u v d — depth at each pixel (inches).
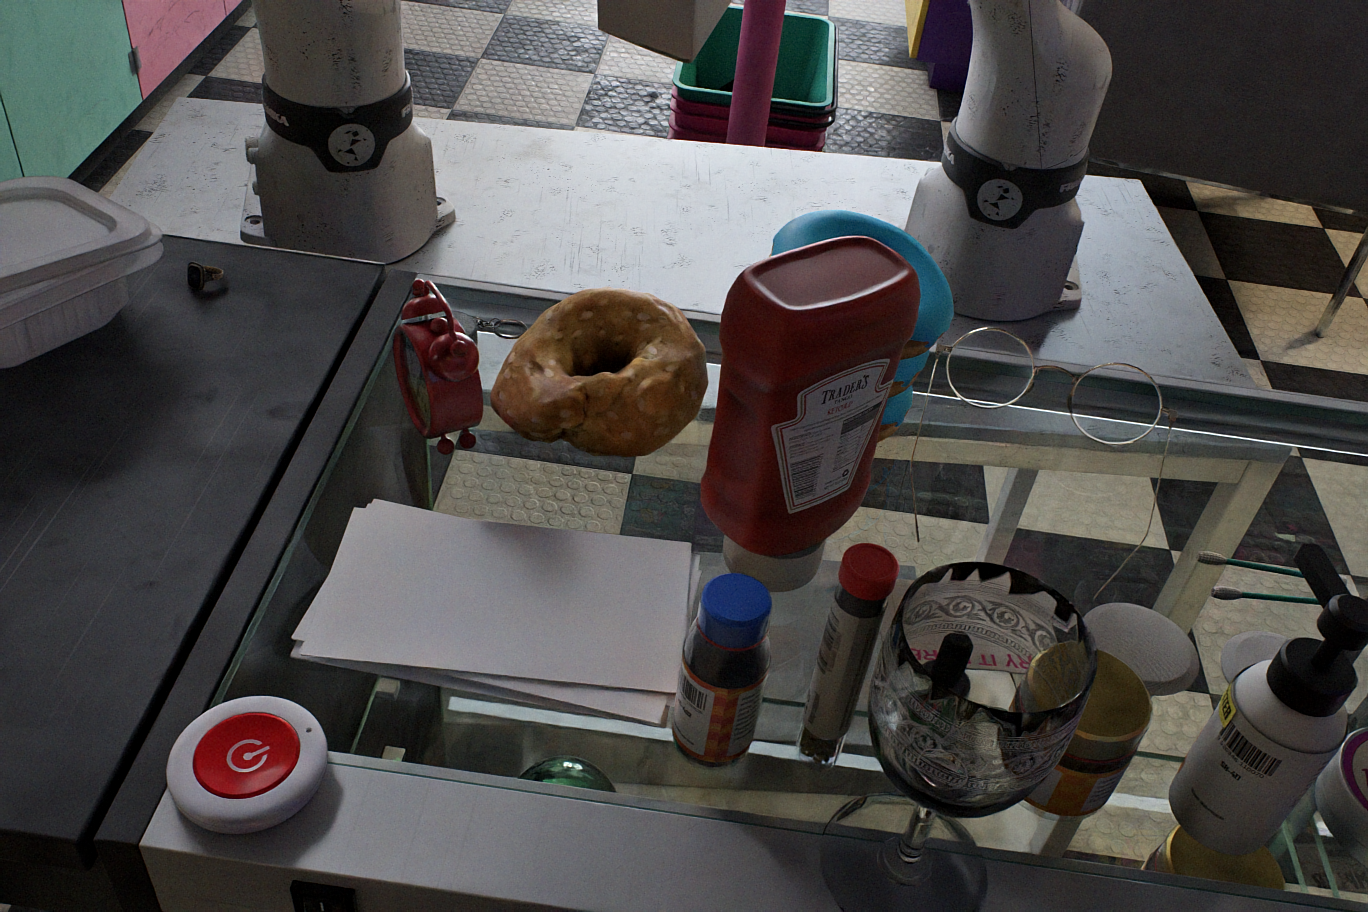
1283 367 97.19
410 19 130.88
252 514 23.38
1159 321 43.58
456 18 132.18
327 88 37.62
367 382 26.60
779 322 18.57
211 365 26.50
